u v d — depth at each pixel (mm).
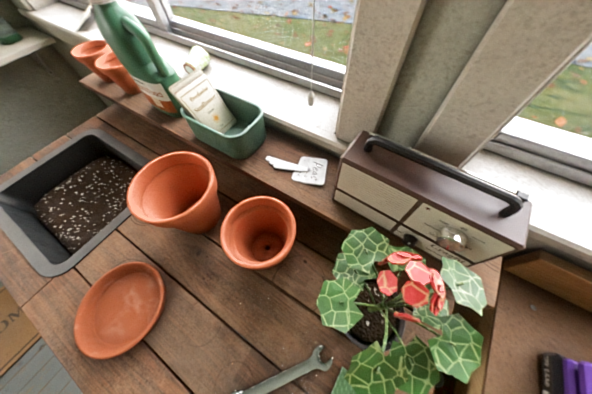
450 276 221
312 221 485
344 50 2517
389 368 192
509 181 358
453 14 221
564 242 307
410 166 285
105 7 377
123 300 408
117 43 406
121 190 657
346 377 194
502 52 210
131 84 564
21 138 1092
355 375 194
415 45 257
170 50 629
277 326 383
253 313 395
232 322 389
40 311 410
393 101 322
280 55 527
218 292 416
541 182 355
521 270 376
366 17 250
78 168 672
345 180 327
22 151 1115
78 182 649
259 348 368
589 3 165
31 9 822
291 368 347
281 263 440
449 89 271
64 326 396
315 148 466
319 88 491
